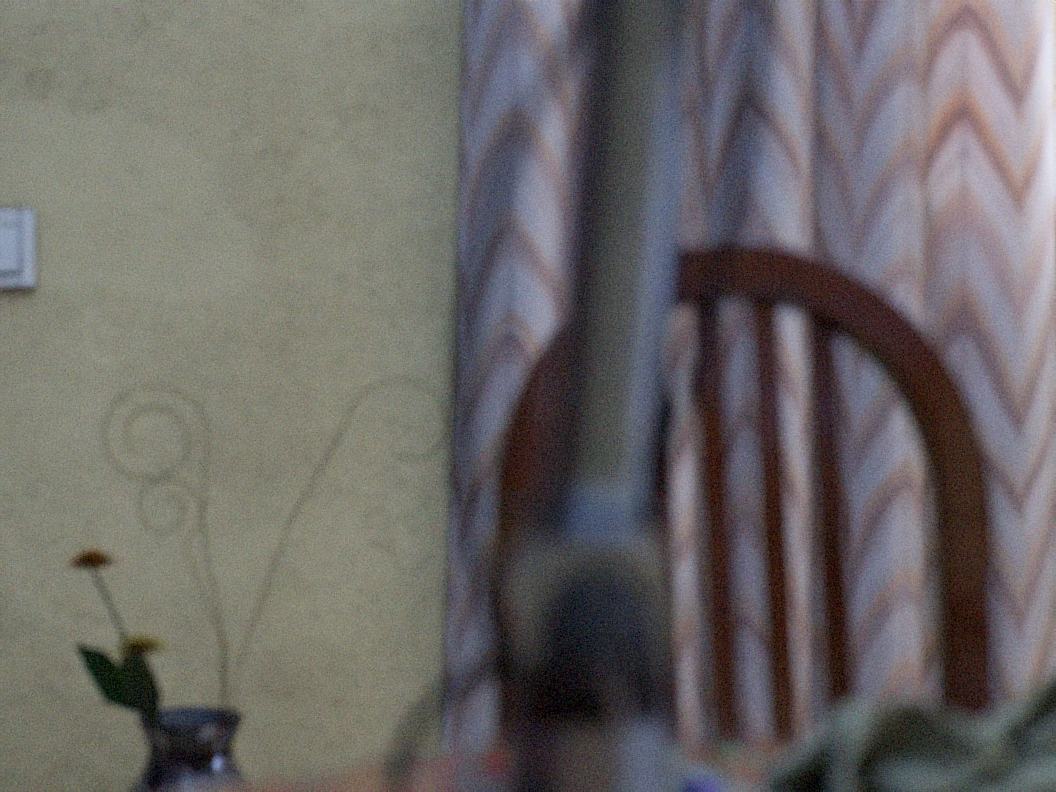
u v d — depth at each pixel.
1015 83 2.847
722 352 1.718
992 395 2.886
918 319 2.859
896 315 1.727
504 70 2.814
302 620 2.914
